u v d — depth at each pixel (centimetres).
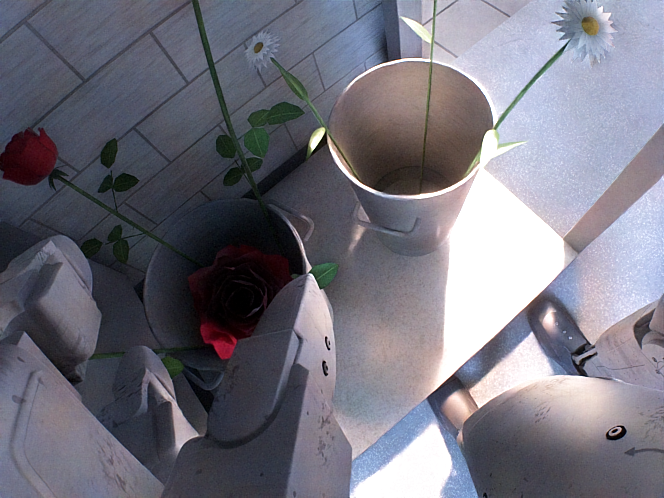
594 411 14.8
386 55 80.4
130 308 68.4
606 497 10.5
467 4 103.8
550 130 87.1
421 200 46.9
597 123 85.6
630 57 89.7
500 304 68.4
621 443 12.1
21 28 37.5
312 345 9.2
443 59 98.8
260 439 6.5
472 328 67.9
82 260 13.6
